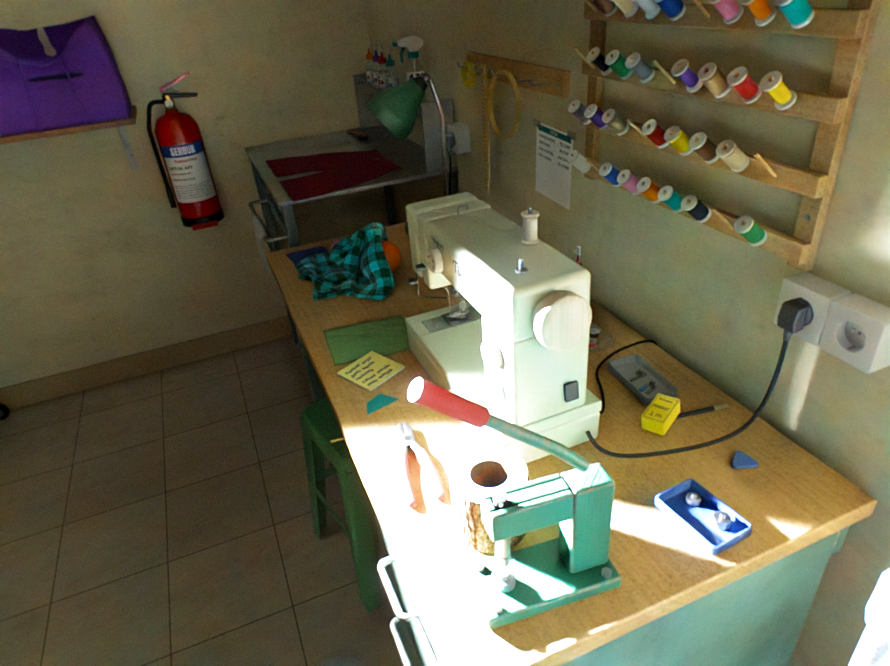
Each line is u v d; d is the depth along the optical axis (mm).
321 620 1544
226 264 2521
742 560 731
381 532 1005
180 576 1693
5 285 2243
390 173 1856
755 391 981
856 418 824
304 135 2405
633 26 1016
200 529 1833
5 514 1951
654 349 1123
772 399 952
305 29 2236
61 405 2444
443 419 1000
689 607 768
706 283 1018
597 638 671
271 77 2266
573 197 1320
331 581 1641
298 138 2345
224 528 1829
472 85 1549
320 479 1692
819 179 750
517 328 765
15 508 1970
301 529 1802
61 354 2432
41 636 1568
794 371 899
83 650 1525
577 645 662
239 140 2323
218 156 2320
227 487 1976
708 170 949
